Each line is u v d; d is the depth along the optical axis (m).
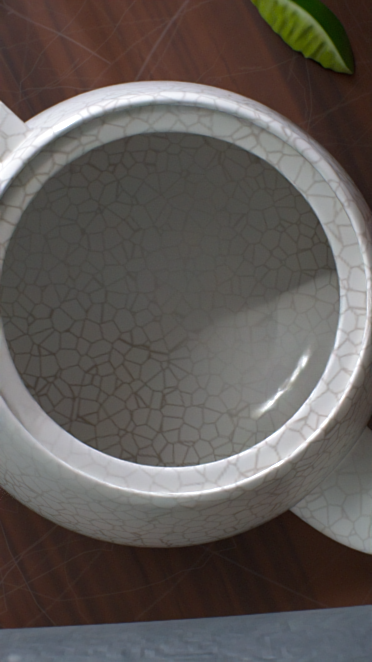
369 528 0.240
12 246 0.281
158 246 0.291
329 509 0.249
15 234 0.281
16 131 0.222
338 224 0.222
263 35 0.302
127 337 0.288
